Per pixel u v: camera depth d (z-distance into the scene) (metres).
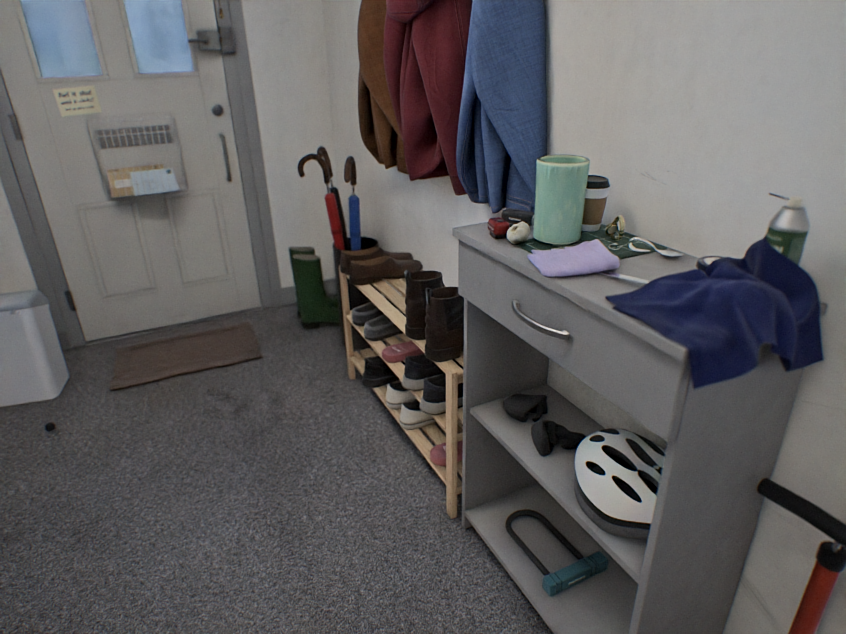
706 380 0.760
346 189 2.874
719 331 0.783
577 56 1.246
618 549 1.048
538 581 1.395
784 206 0.840
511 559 1.456
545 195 1.090
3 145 2.305
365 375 2.127
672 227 1.112
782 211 0.831
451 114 1.594
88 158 2.462
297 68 2.691
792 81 0.858
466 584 1.481
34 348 2.214
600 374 0.928
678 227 1.100
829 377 0.900
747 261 0.922
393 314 1.815
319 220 3.022
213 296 2.928
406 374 1.754
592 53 1.205
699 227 1.057
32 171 2.408
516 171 1.435
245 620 1.404
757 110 0.914
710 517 0.967
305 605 1.437
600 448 1.120
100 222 2.575
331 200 2.351
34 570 1.555
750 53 0.905
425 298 1.604
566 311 0.974
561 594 1.361
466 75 1.370
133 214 2.622
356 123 2.551
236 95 2.621
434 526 1.660
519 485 1.674
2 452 2.018
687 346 0.751
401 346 1.962
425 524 1.668
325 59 2.730
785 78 0.866
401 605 1.430
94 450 2.015
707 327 0.794
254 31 2.554
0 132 2.285
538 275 1.005
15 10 2.176
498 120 1.334
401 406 1.999
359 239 2.403
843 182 0.824
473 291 1.258
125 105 2.447
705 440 0.864
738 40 0.918
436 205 2.008
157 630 1.385
